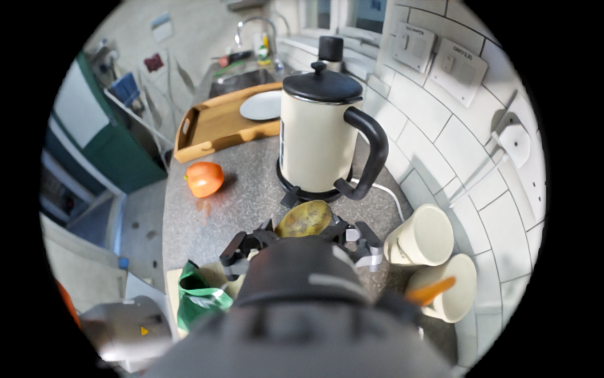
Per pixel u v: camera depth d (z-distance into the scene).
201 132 0.472
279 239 0.127
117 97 0.828
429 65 0.142
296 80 0.179
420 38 0.118
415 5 0.076
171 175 0.392
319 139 0.206
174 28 0.654
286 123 0.218
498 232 0.089
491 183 0.103
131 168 1.211
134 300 0.231
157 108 1.267
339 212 0.318
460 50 0.068
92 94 0.373
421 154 0.246
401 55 0.178
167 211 0.331
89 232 1.107
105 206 1.380
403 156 0.300
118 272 0.766
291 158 0.261
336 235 0.136
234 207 0.333
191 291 0.194
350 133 0.208
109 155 0.917
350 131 0.205
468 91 0.095
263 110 0.498
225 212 0.327
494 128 0.077
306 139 0.213
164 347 0.187
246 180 0.368
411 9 0.090
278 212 0.324
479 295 0.099
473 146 0.126
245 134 0.411
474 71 0.067
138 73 0.808
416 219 0.184
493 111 0.069
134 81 0.766
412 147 0.265
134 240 1.140
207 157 0.417
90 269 0.429
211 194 0.352
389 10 0.133
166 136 1.627
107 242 1.079
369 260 0.108
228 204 0.337
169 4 0.395
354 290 0.052
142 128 1.341
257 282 0.057
